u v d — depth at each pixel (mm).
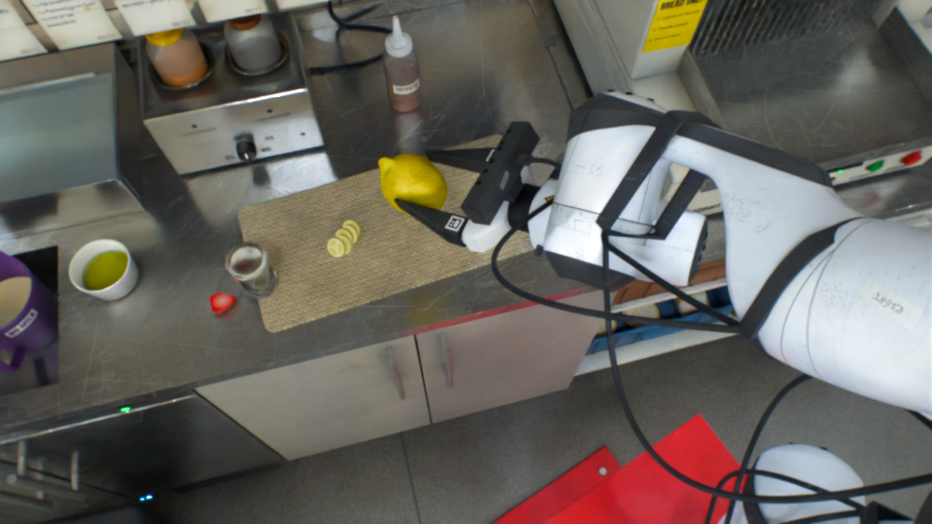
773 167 482
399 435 1883
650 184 622
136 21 845
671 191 1024
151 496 1716
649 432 1891
